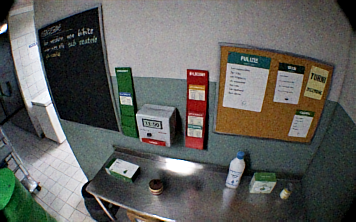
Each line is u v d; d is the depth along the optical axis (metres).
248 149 1.052
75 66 1.093
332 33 0.533
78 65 1.081
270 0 0.588
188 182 1.131
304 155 0.941
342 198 0.481
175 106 1.045
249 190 1.027
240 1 0.641
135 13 0.808
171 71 0.935
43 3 0.878
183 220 0.891
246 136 0.980
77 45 0.996
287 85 0.755
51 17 0.935
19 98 2.487
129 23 0.847
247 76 0.806
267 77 0.773
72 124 1.482
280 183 1.030
